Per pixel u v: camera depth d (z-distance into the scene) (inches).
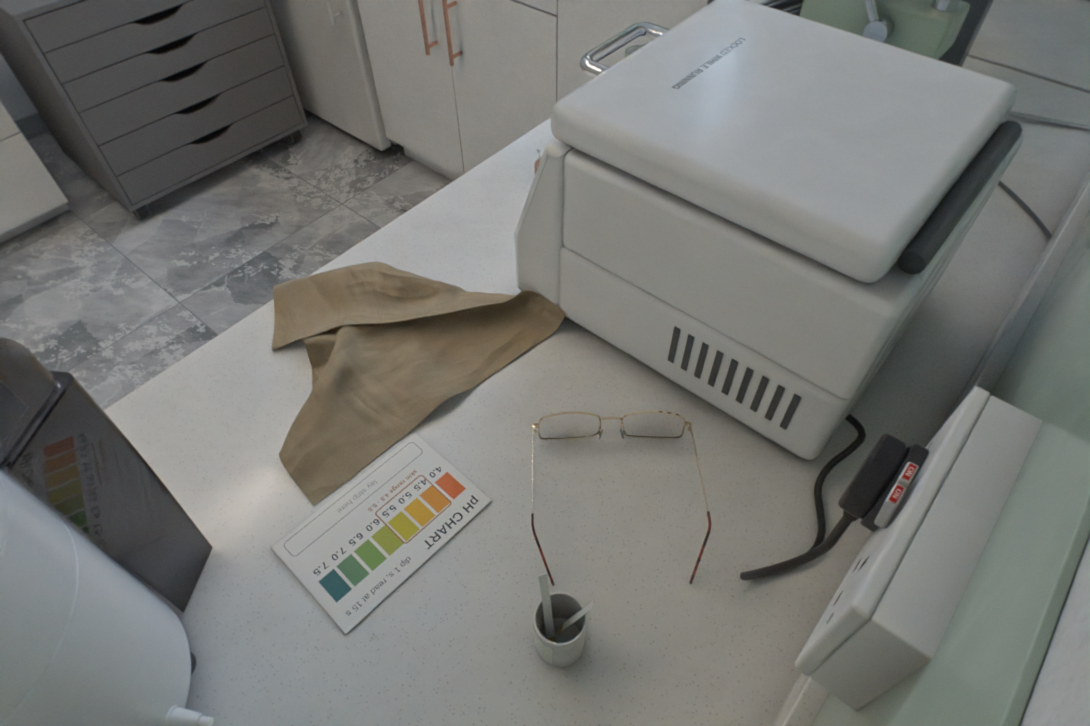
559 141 21.70
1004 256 29.78
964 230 21.39
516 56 66.99
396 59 79.87
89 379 70.94
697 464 22.08
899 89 20.86
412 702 18.59
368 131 92.67
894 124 19.65
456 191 32.93
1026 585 8.33
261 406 24.91
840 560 21.07
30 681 12.89
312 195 90.36
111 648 15.10
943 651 9.86
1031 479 11.08
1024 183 33.07
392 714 18.41
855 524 21.83
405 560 21.07
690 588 20.55
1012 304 27.70
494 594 20.47
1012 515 10.83
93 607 14.65
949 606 10.65
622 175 20.55
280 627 19.89
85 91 73.60
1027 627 7.51
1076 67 40.09
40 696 13.19
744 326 20.64
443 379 25.37
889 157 18.62
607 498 22.47
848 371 19.04
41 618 13.02
